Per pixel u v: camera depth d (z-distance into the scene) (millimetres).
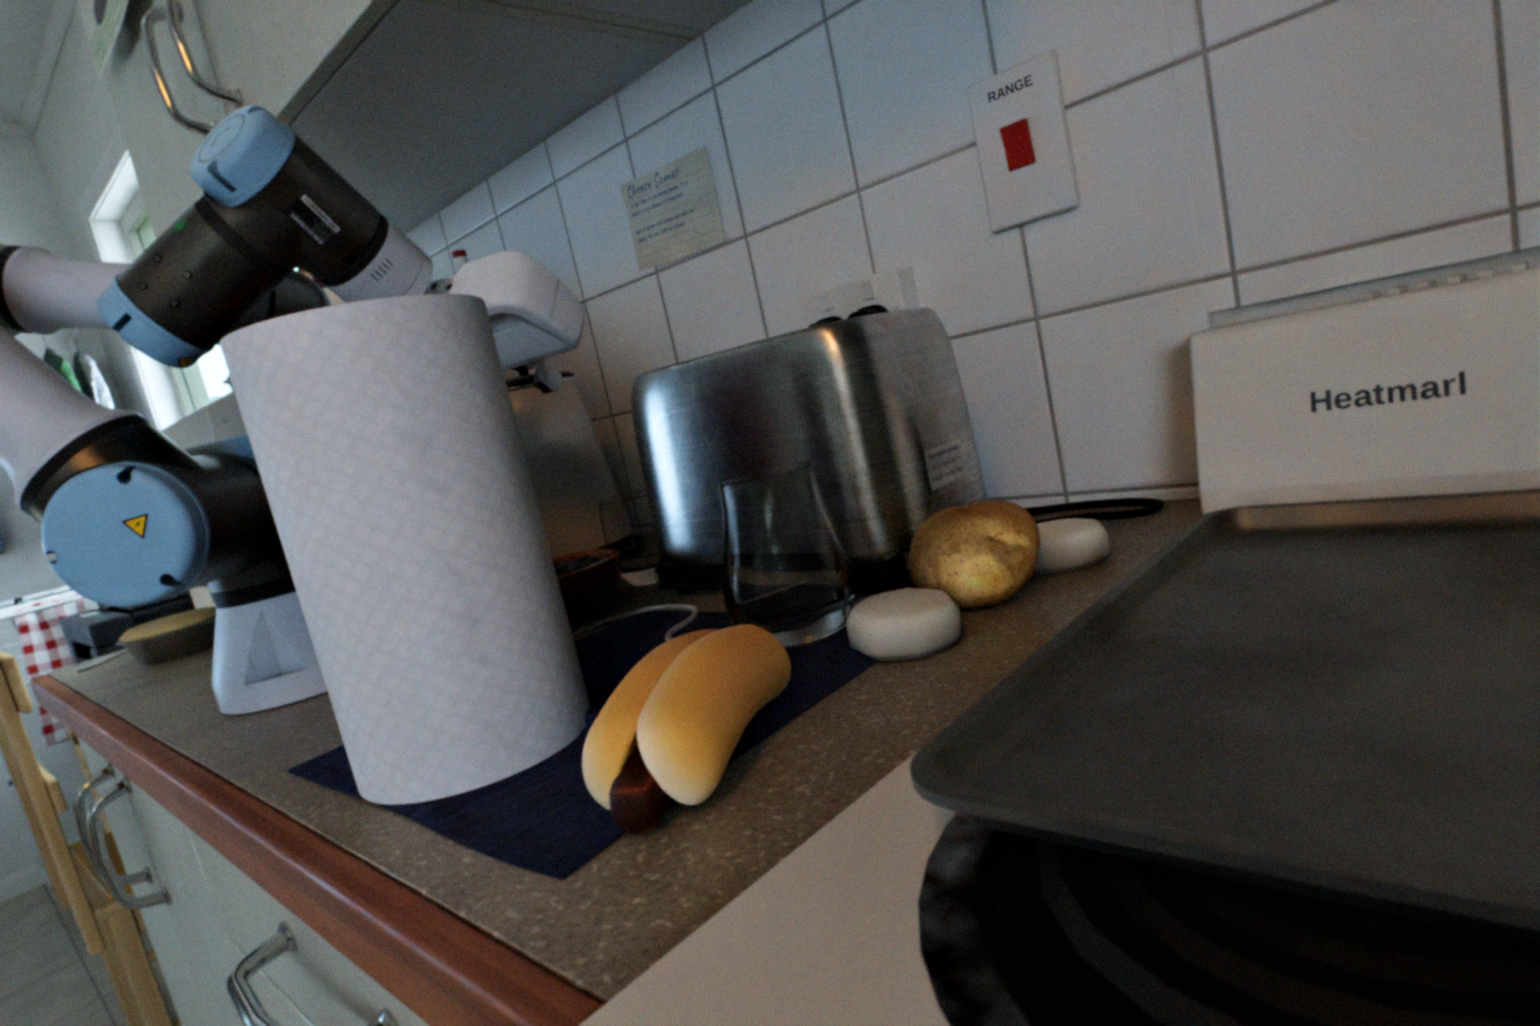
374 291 585
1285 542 453
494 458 421
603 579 726
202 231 520
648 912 281
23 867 2786
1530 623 302
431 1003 296
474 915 303
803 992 222
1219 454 578
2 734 1636
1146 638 365
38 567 2847
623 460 1158
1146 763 266
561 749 439
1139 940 258
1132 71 628
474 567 407
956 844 270
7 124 2825
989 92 692
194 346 546
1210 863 198
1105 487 722
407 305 390
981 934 227
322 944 493
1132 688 320
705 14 839
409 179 1129
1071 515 688
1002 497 790
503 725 415
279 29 802
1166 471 686
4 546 2718
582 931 279
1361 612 343
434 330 399
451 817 387
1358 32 538
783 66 827
